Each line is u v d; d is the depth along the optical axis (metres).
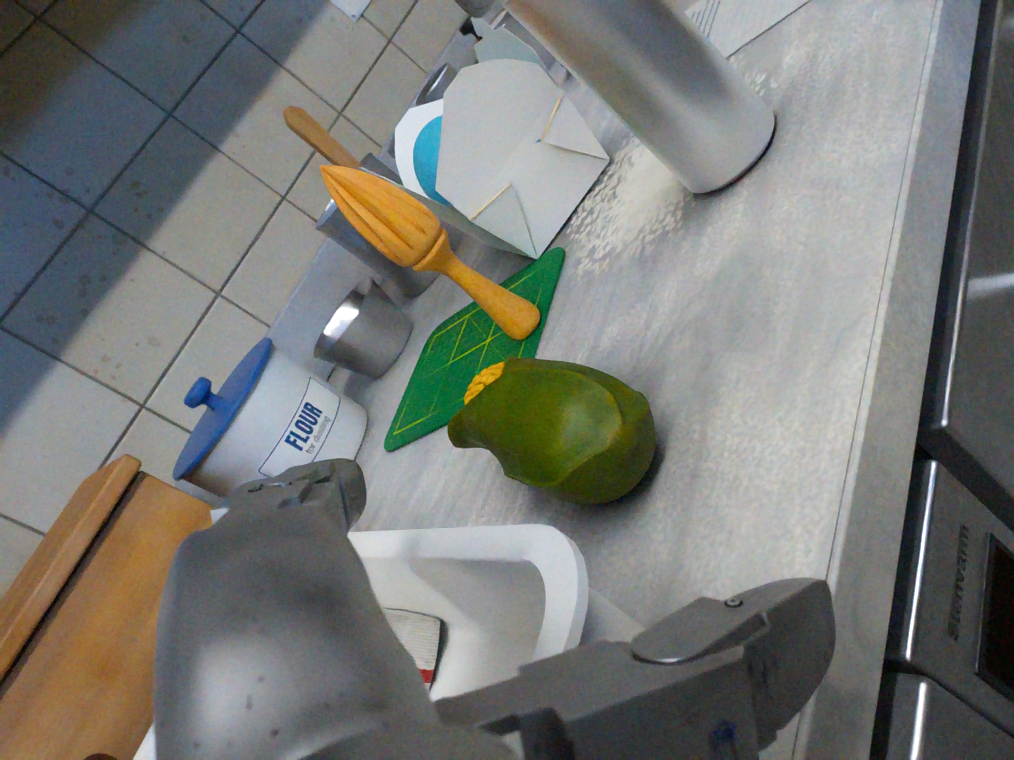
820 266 0.303
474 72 0.478
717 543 0.263
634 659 0.134
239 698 0.102
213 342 0.819
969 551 0.298
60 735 0.394
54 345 0.732
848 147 0.332
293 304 0.852
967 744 0.261
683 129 0.370
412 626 0.357
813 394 0.267
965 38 0.348
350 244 0.724
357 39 0.992
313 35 0.956
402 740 0.086
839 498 0.234
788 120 0.385
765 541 0.247
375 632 0.116
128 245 0.787
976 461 0.315
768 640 0.141
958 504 0.299
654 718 0.120
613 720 0.118
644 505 0.305
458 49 1.055
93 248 0.768
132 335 0.774
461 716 0.121
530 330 0.473
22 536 0.692
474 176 0.505
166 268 0.805
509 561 0.222
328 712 0.099
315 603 0.118
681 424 0.316
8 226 0.728
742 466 0.274
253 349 0.663
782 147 0.375
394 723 0.099
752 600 0.149
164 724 0.106
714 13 0.550
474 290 0.461
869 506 0.237
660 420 0.328
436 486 0.471
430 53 1.058
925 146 0.304
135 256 0.789
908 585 0.277
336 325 0.742
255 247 0.865
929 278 0.286
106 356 0.757
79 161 0.774
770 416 0.277
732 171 0.383
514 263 0.589
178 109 0.842
